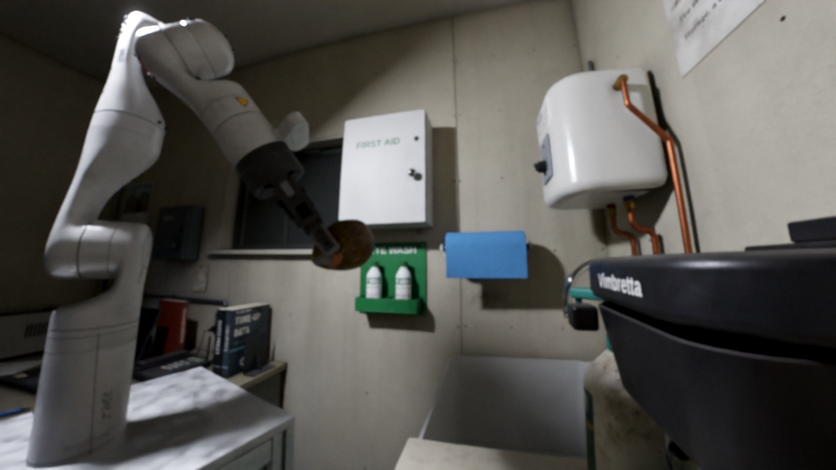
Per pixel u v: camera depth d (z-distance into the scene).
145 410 0.414
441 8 1.197
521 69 1.107
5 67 1.223
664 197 0.606
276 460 0.387
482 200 1.057
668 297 0.116
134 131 0.396
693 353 0.104
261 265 1.258
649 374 0.141
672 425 0.126
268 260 1.252
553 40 1.095
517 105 1.086
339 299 1.132
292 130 0.329
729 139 0.427
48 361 0.303
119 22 1.191
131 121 0.394
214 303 1.293
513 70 1.115
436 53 1.220
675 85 0.545
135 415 0.399
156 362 0.966
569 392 0.846
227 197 1.402
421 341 1.023
